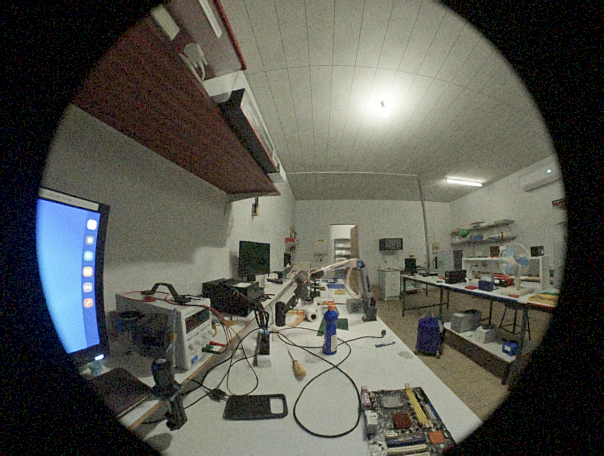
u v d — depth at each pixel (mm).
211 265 905
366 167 2878
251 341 705
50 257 96
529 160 1520
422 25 581
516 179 2002
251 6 575
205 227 860
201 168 666
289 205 3779
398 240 4166
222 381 398
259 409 299
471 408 524
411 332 1943
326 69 1115
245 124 436
